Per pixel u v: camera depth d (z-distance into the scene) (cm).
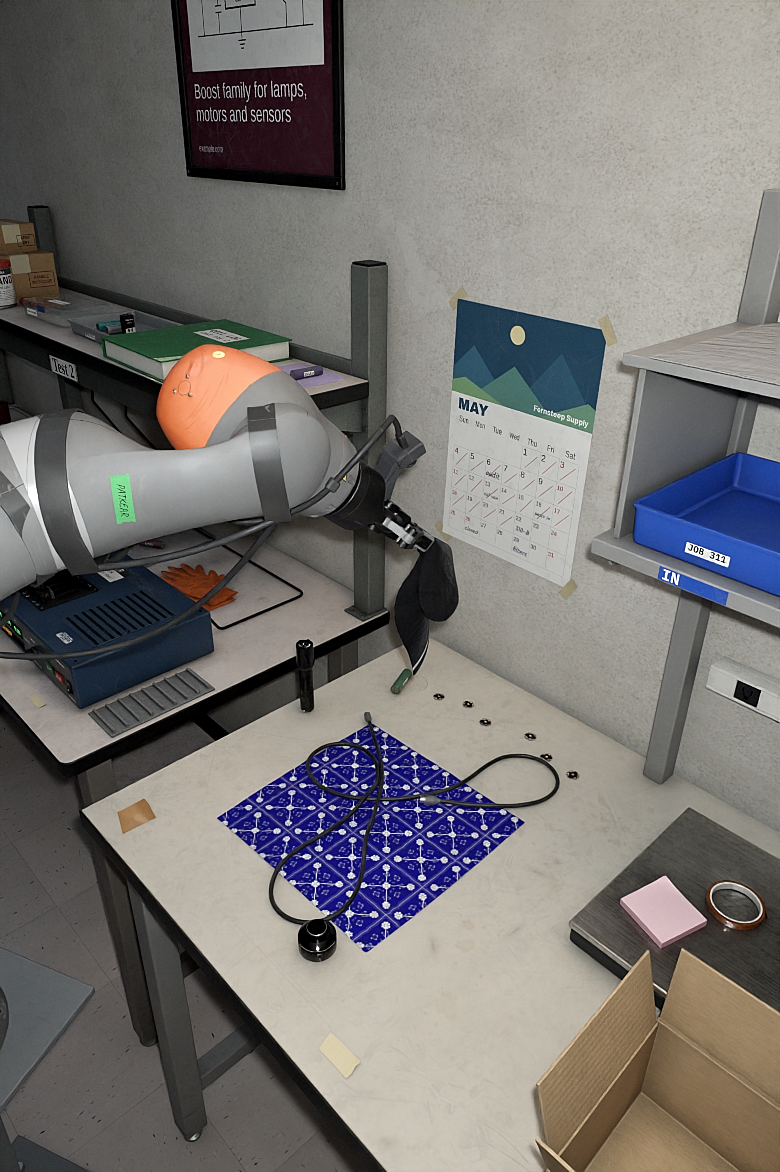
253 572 198.0
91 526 71.1
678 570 89.8
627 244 115.8
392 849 122.4
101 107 203.8
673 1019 84.4
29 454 68.5
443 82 129.3
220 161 175.7
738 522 100.3
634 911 106.5
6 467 67.6
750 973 100.2
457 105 128.7
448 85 128.8
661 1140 87.1
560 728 147.9
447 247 139.2
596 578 138.8
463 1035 97.7
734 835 119.8
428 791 133.1
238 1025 192.9
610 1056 79.4
